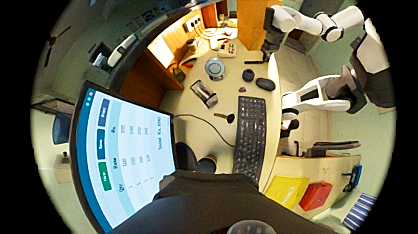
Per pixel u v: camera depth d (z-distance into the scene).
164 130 0.210
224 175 0.081
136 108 0.129
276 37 0.174
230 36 0.487
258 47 0.387
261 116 0.304
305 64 1.034
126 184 0.060
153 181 0.118
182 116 0.379
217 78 0.391
